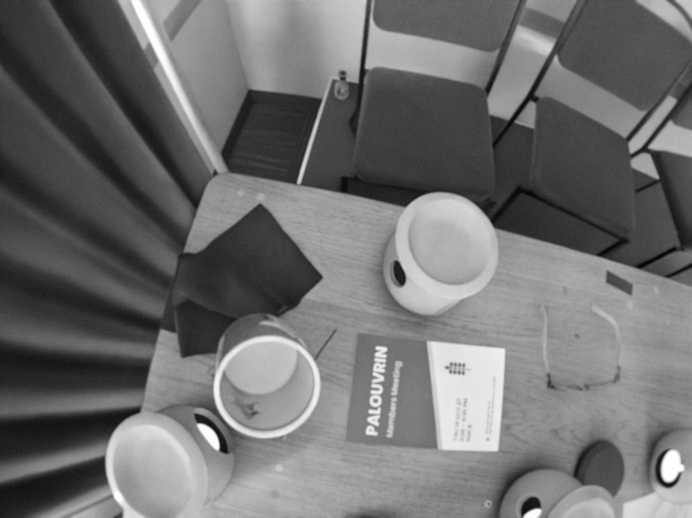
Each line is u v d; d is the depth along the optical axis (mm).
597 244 1349
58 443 500
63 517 523
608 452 402
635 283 504
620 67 794
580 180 873
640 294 499
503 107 1498
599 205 858
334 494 398
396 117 889
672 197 921
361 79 1046
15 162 367
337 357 450
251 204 507
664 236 1394
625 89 842
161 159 804
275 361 425
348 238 498
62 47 370
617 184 883
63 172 460
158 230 848
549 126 928
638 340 474
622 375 456
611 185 878
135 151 644
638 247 1362
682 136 1218
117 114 554
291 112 1813
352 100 1486
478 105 928
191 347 425
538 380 451
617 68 802
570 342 469
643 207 1433
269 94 1749
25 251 410
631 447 422
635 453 419
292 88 1686
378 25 860
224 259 458
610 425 433
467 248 385
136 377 818
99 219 593
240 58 1519
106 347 656
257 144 1743
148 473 296
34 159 394
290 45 1414
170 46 645
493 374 449
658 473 389
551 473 361
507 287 489
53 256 472
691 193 909
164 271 911
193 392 425
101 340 631
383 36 1289
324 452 414
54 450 480
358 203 515
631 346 471
